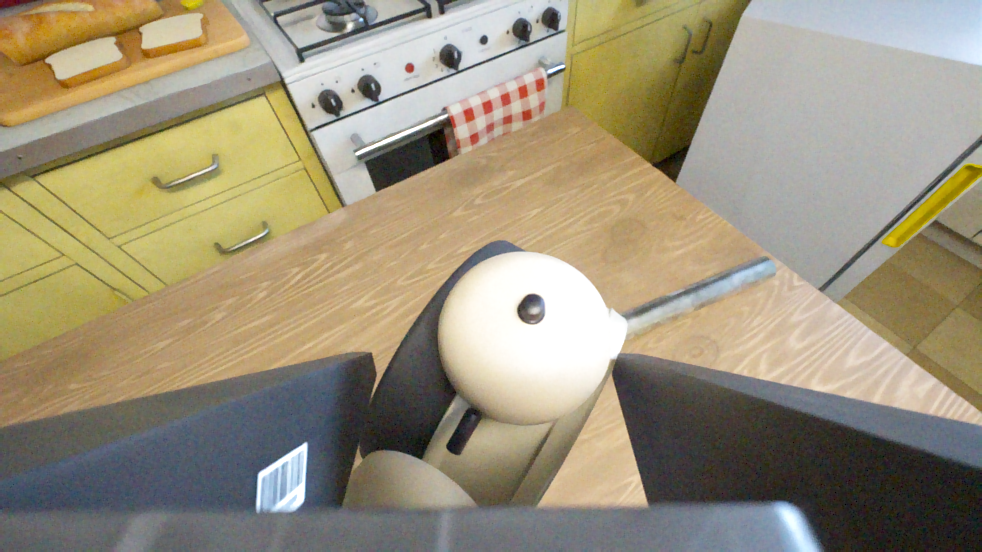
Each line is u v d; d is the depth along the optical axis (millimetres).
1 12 774
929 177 732
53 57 612
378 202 708
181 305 606
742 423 64
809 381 508
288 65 706
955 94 639
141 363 557
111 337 581
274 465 66
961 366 1230
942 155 700
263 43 735
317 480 83
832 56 686
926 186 745
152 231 746
